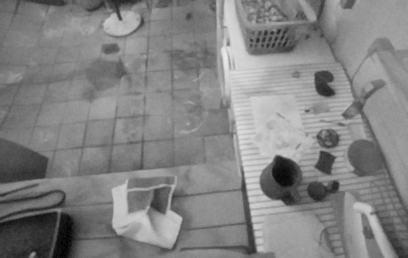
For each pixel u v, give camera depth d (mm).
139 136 1948
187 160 1849
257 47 1242
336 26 1148
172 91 2163
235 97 1062
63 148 1896
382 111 929
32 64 2331
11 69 2292
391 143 894
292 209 836
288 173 827
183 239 809
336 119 1008
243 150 941
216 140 1930
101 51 2406
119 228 817
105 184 897
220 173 917
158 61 2332
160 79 2227
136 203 833
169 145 1909
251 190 867
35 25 2598
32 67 2312
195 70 2279
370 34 946
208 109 2072
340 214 812
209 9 2710
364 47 994
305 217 784
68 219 823
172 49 2410
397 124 854
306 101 1051
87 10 2720
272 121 995
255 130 983
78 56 2380
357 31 1027
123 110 2065
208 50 2402
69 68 2303
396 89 591
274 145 945
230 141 1904
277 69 1138
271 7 1304
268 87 1088
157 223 823
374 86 811
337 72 1131
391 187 868
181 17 2644
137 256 782
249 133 976
